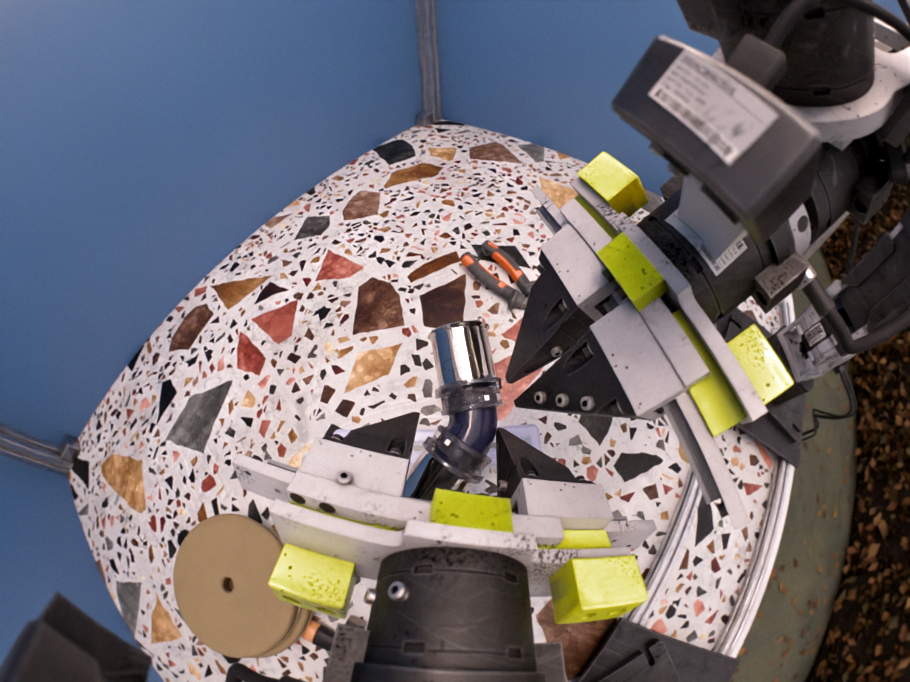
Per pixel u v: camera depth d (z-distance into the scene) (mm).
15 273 155
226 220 485
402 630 60
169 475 311
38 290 200
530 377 386
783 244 69
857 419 1006
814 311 216
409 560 82
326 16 373
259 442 345
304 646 218
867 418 905
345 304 451
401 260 492
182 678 155
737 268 81
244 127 409
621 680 166
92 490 275
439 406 370
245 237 544
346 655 57
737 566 232
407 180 616
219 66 297
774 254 73
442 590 70
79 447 305
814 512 829
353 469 112
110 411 353
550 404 140
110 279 320
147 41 176
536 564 89
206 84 301
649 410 96
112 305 339
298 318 441
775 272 75
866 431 861
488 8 457
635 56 394
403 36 538
